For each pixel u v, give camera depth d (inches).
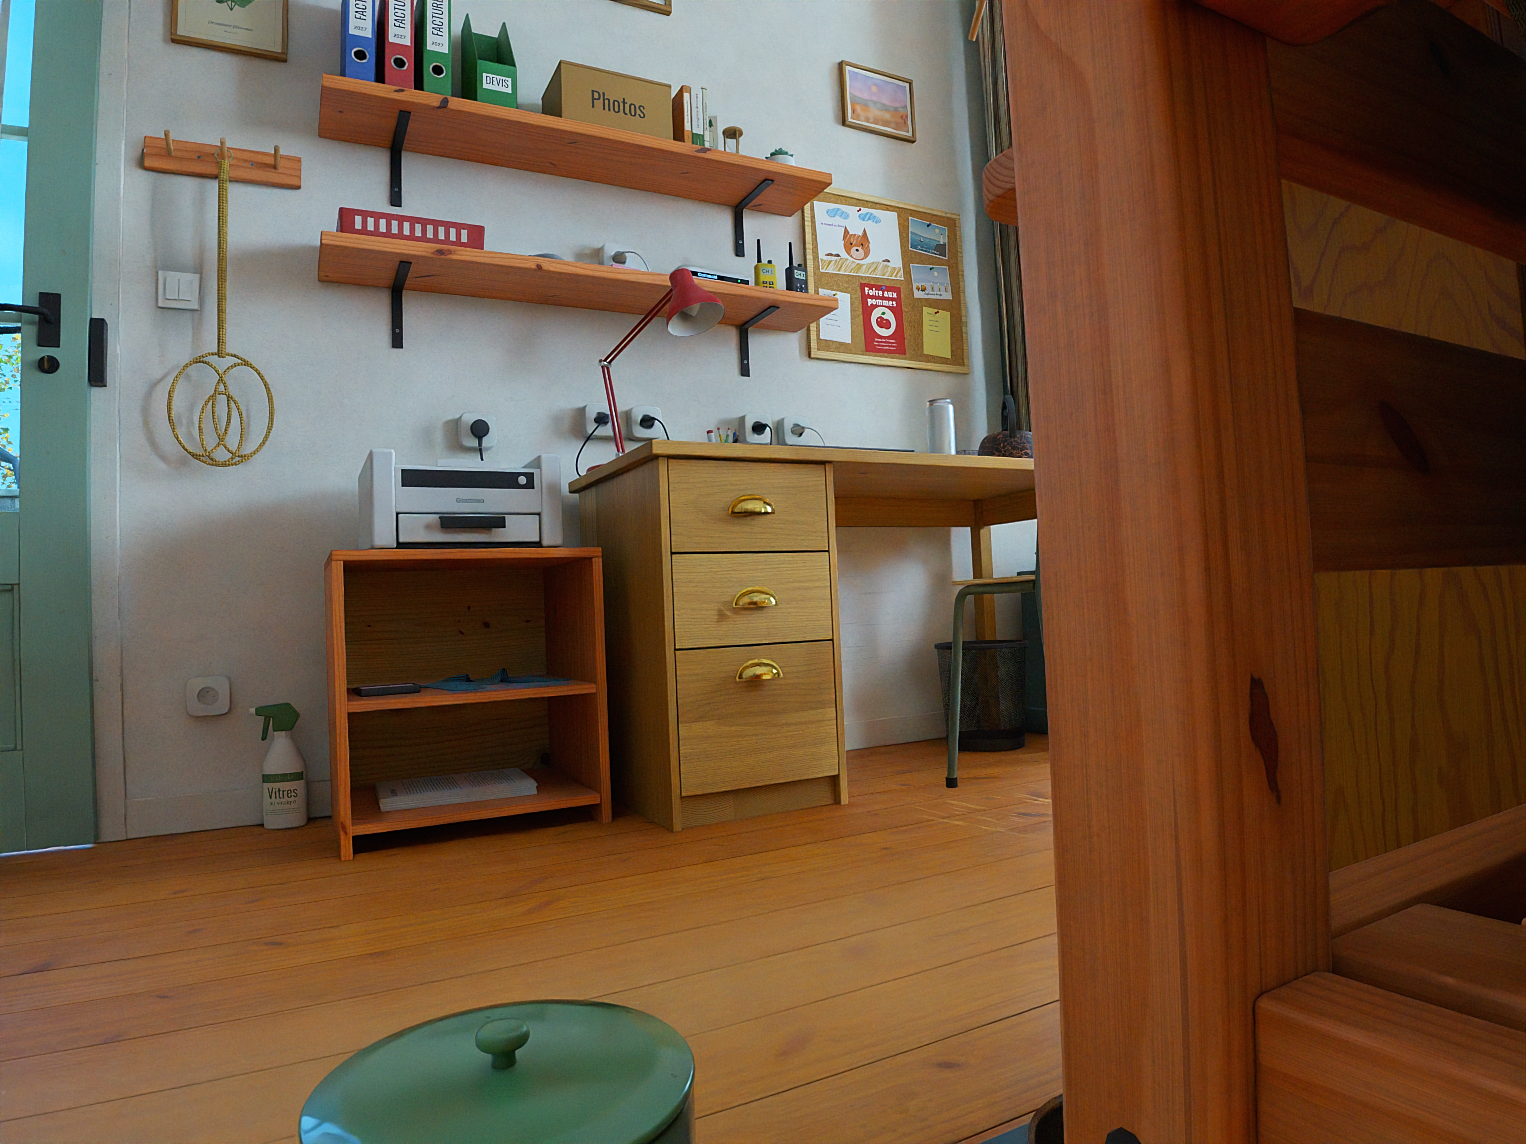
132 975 41.89
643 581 71.90
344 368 80.20
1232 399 9.95
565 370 89.67
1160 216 9.74
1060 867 11.19
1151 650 9.95
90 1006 38.27
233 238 76.48
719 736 69.60
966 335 112.94
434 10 77.10
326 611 73.85
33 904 53.18
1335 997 9.28
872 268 107.10
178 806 71.87
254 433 76.56
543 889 54.41
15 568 66.12
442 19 77.39
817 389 103.15
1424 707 21.50
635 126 85.79
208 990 40.05
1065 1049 11.14
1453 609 20.90
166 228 74.11
